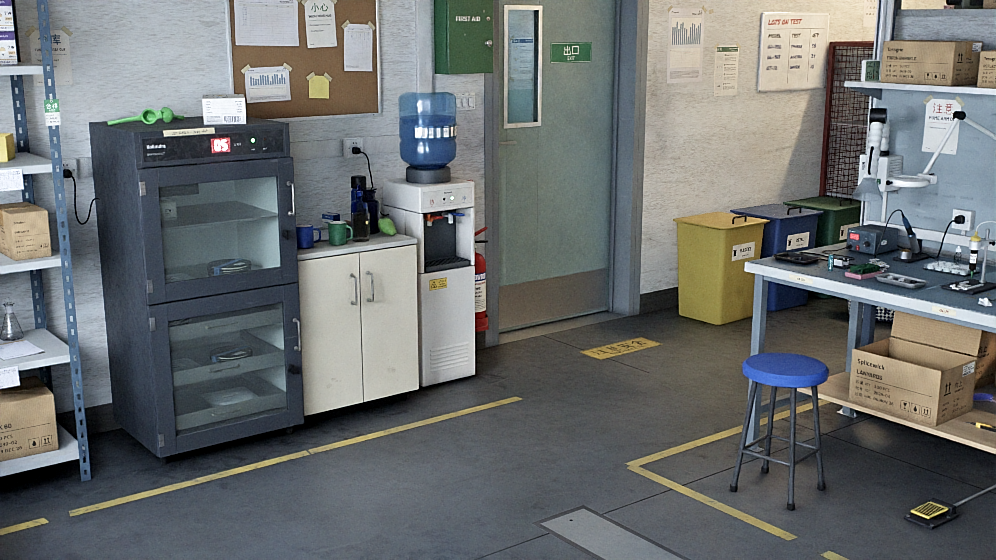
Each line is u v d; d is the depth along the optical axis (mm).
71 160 4330
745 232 6269
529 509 3939
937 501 3915
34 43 4223
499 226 5984
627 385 5272
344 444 4534
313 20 4903
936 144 4390
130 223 4143
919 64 4164
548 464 4337
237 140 4232
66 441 4242
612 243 6492
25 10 4184
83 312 4532
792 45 6933
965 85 4138
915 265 4251
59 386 4528
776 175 7097
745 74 6736
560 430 4695
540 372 5464
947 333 4397
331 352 4697
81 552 3617
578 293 6435
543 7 5890
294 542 3688
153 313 4130
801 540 3708
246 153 4264
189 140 4115
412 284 4889
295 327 4511
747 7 6635
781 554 3611
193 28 4592
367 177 5238
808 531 3773
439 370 5240
